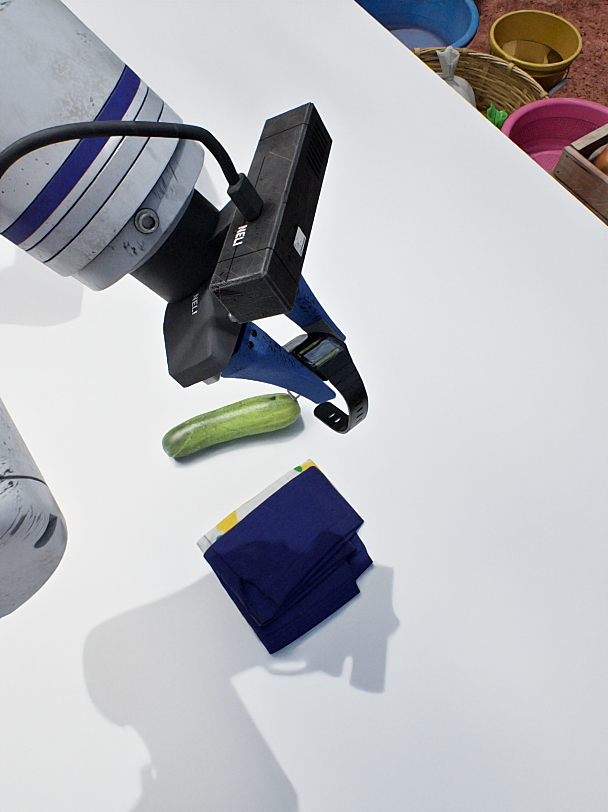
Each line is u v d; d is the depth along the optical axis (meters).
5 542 0.205
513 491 0.715
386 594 0.662
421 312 0.829
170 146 0.275
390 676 0.626
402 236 0.888
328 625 0.648
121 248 0.279
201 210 0.310
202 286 0.318
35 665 0.630
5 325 0.817
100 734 0.602
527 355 0.798
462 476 0.723
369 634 0.644
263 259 0.256
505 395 0.772
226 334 0.312
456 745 0.598
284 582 0.645
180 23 1.113
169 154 0.274
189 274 0.313
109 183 0.260
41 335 0.810
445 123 0.996
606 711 0.612
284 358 0.354
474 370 0.788
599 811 0.574
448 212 0.909
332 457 0.734
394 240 0.885
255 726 0.605
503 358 0.796
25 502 0.210
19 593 0.241
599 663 0.632
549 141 1.506
